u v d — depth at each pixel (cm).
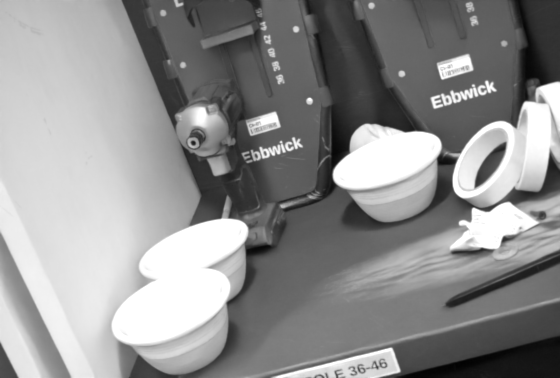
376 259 135.2
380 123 165.9
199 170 171.7
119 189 143.6
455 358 118.1
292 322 128.9
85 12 148.3
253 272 143.4
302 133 154.3
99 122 143.2
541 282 118.1
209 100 142.7
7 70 122.6
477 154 141.4
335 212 150.7
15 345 122.6
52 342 128.4
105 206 138.1
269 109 154.5
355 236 142.5
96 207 135.5
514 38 147.1
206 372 125.5
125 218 143.0
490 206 137.1
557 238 124.9
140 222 147.4
